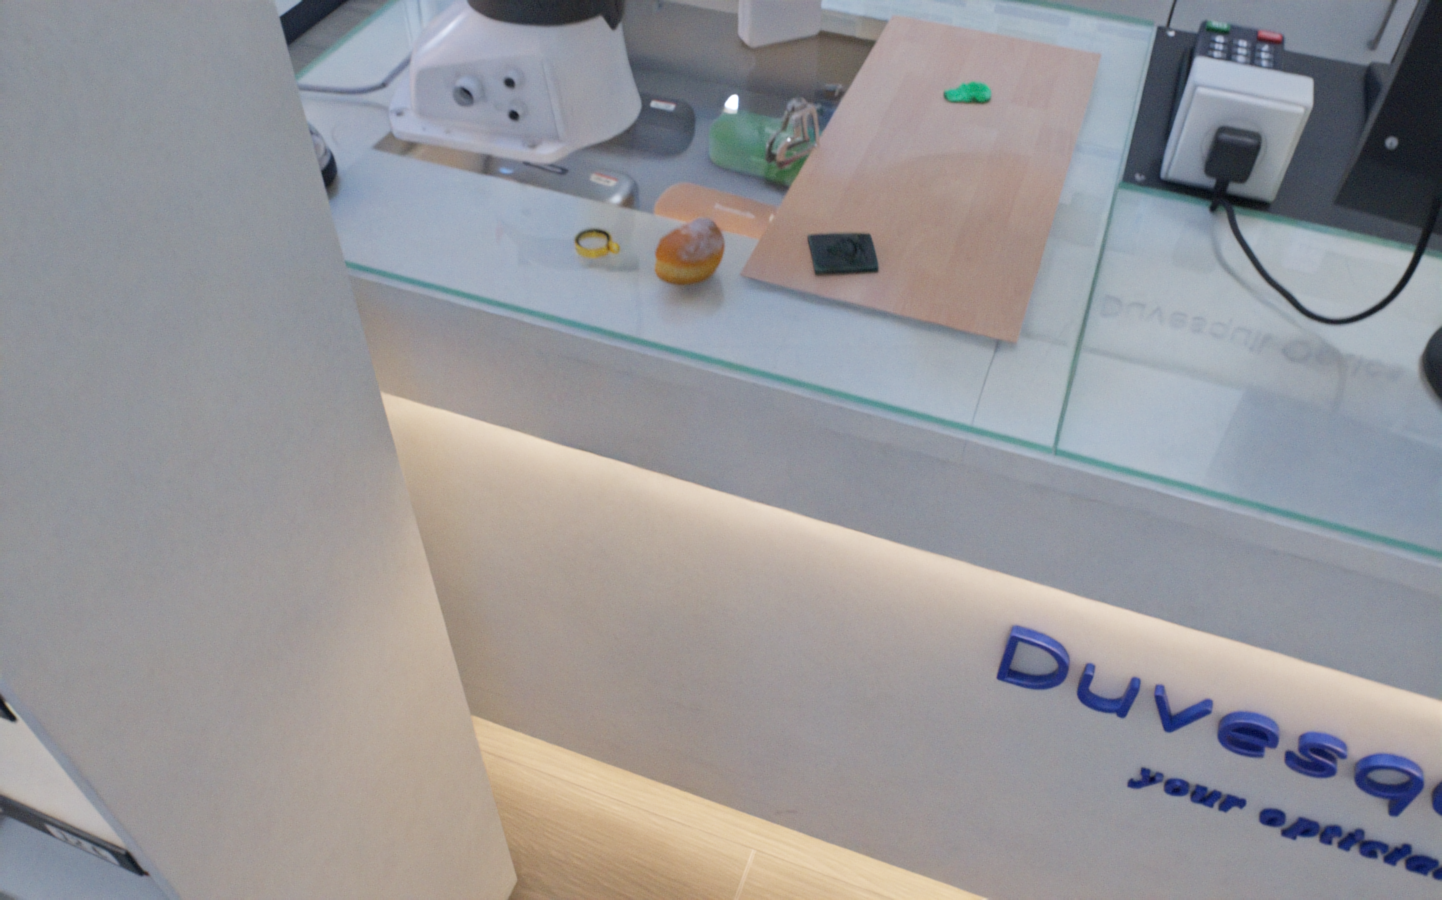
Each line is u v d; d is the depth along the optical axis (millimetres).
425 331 951
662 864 1519
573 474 1107
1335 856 1097
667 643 1257
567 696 1425
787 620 1147
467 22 952
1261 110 910
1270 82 923
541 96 964
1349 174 760
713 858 1526
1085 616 988
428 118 1007
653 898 1487
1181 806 1129
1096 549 849
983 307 861
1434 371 811
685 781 1471
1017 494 840
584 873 1508
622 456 972
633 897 1488
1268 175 944
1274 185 950
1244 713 996
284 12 2953
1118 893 1285
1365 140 733
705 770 1430
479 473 1162
